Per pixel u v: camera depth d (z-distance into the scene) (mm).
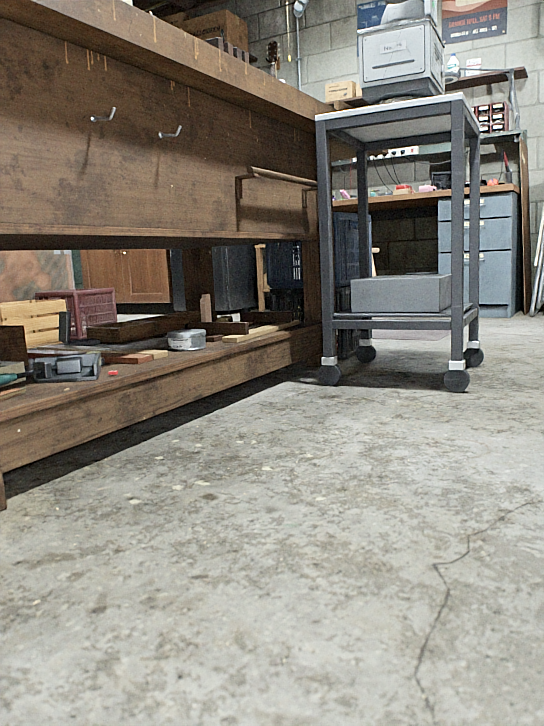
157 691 523
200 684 530
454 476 1004
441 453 1123
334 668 543
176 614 641
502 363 1997
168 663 561
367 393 1652
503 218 3240
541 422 1291
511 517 836
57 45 1024
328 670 541
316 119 1637
